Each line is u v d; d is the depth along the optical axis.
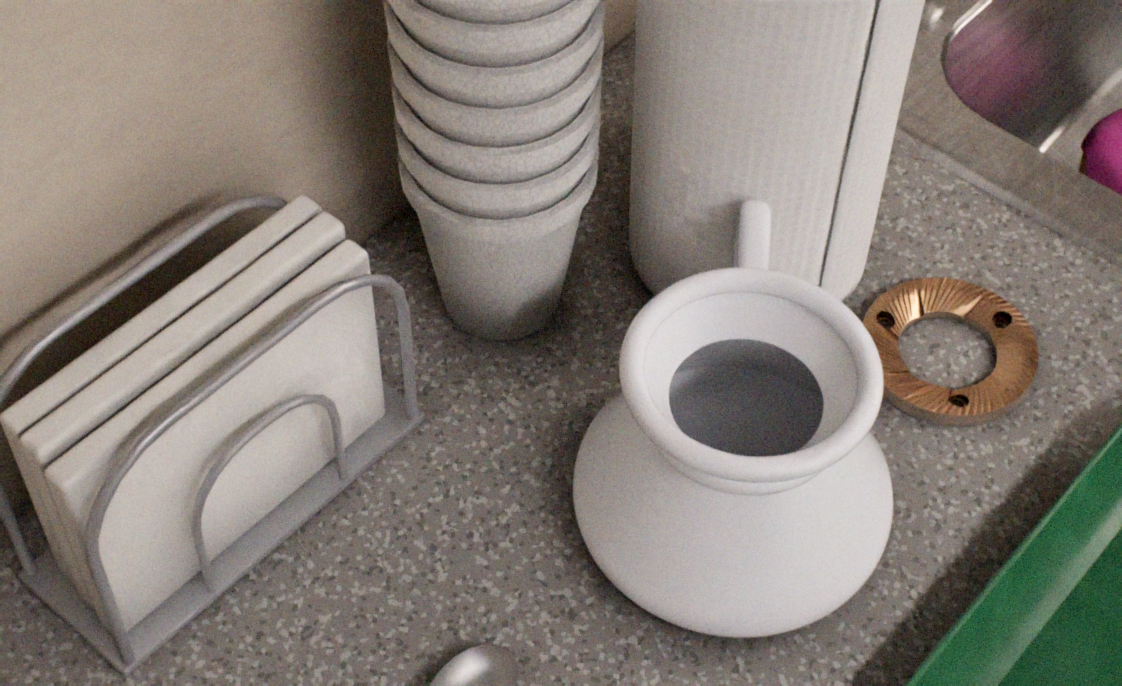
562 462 0.733
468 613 0.689
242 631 0.683
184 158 0.678
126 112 0.640
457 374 0.760
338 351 0.682
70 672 0.671
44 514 0.651
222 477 0.667
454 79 0.633
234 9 0.655
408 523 0.714
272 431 0.676
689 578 0.659
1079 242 0.812
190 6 0.636
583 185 0.704
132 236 0.680
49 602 0.685
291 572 0.699
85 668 0.672
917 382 0.755
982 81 0.963
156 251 0.647
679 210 0.734
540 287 0.742
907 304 0.781
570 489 0.725
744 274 0.668
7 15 0.573
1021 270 0.802
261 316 0.640
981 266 0.803
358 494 0.722
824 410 0.655
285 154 0.727
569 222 0.717
